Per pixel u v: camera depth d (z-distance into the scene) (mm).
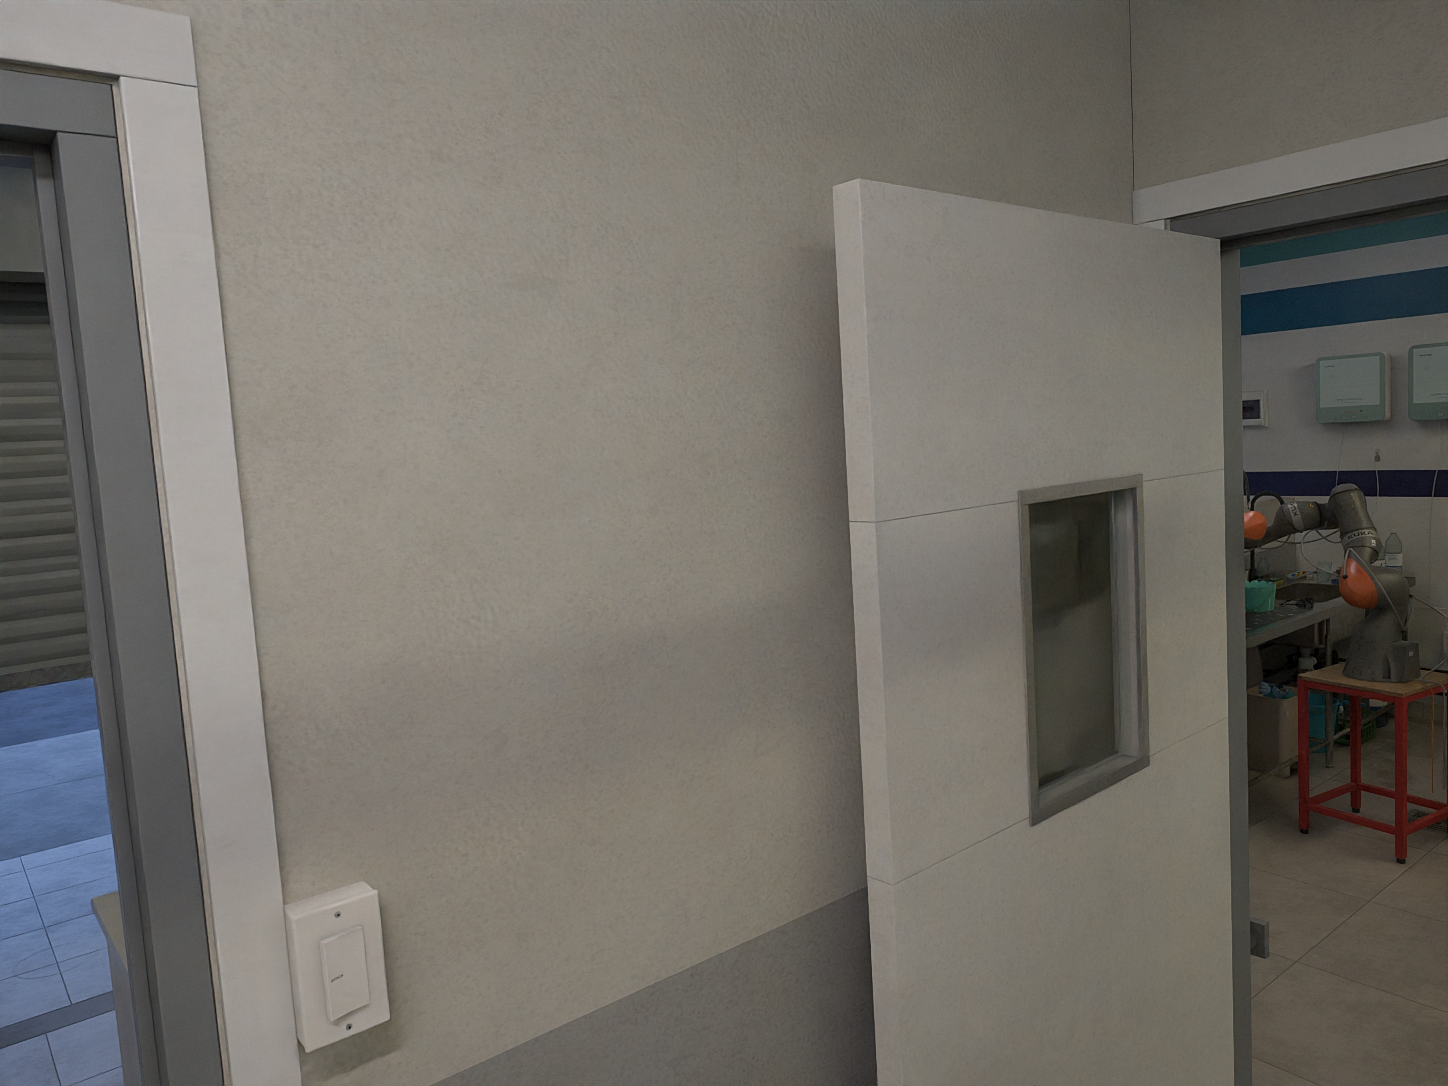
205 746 851
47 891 4545
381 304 940
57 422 3308
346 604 930
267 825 883
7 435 3225
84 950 3960
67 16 774
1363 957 3357
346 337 922
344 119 914
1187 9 1618
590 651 1091
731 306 1193
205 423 842
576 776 1086
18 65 765
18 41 756
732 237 1190
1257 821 4497
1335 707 5294
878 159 1336
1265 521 4533
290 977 900
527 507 1039
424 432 970
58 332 818
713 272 1175
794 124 1244
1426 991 3145
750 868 1241
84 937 4071
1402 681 4069
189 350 833
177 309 827
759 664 1239
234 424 866
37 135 787
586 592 1086
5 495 3219
